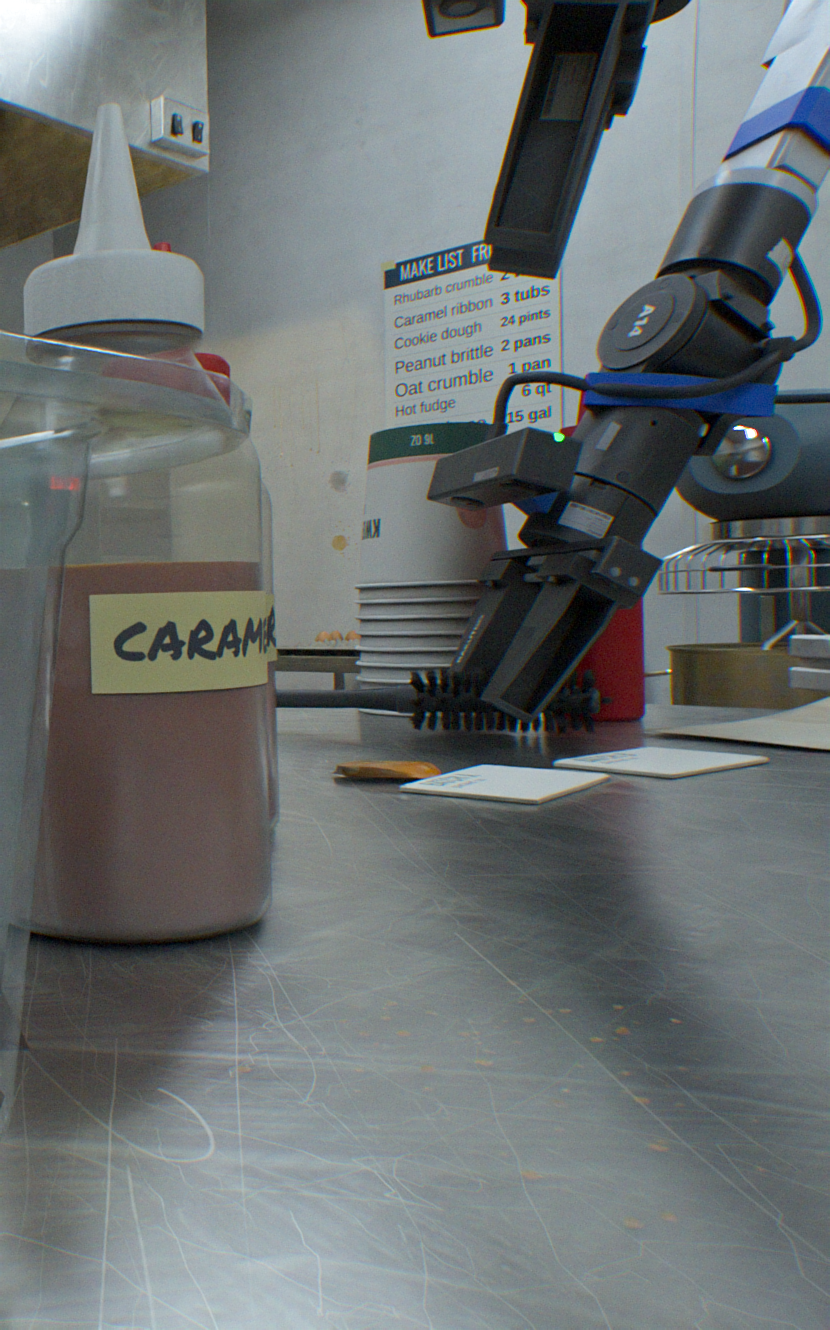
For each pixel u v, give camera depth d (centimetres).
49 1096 18.8
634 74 45.4
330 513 310.4
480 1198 15.4
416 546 77.0
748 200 64.8
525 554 69.0
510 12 272.3
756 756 53.4
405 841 37.8
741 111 239.6
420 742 63.6
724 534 198.2
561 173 43.5
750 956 25.3
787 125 65.7
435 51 285.7
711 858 34.5
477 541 76.5
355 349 303.7
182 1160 16.6
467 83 280.1
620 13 40.0
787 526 191.2
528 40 43.9
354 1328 12.7
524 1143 16.9
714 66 243.0
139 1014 22.4
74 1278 13.8
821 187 230.5
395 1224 14.8
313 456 313.7
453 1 49.0
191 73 271.6
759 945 26.0
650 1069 19.4
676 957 25.3
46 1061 20.2
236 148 329.2
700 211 66.3
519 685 64.3
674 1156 16.5
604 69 40.4
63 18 245.0
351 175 303.2
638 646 71.8
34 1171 16.3
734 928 27.4
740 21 240.0
